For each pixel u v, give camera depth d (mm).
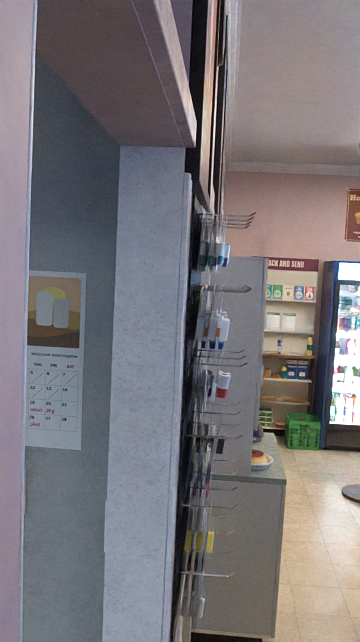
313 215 6700
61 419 1392
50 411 1392
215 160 2654
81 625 1438
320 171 6618
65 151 1335
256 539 2773
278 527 2759
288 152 6022
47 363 1382
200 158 1120
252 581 2794
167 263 1115
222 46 1888
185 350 1202
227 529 2780
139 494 1161
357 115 4500
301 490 5066
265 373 6736
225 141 5208
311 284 6758
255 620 2811
